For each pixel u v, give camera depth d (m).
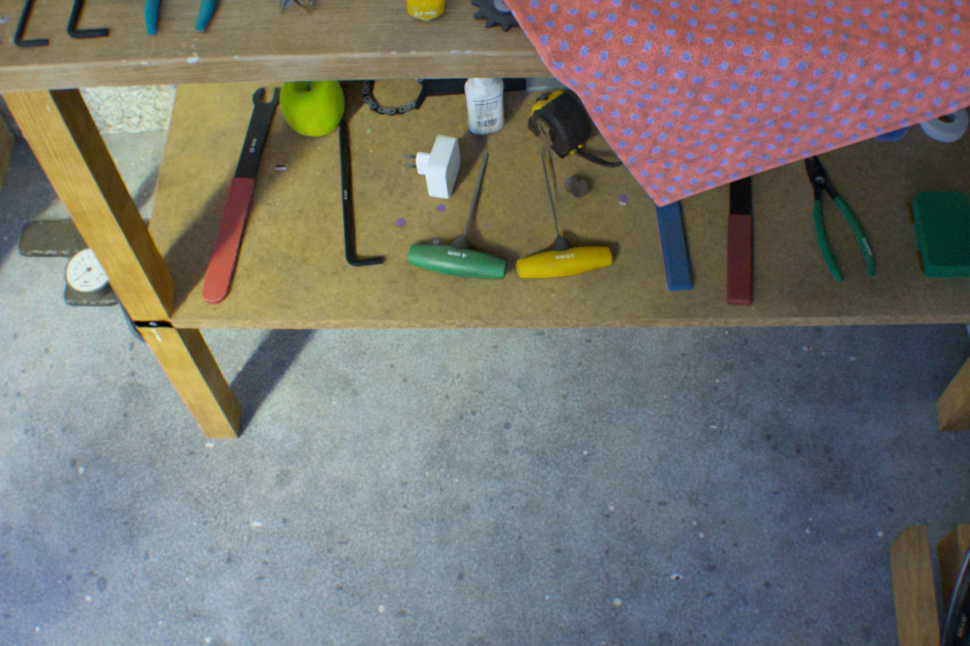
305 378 1.611
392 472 1.539
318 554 1.482
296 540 1.492
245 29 0.856
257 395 1.599
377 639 1.423
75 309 1.672
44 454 1.554
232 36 0.853
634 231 1.312
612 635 1.421
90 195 1.052
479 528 1.497
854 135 0.894
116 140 1.829
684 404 1.581
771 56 0.833
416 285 1.282
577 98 1.410
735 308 1.260
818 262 1.287
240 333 1.648
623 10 0.844
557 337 1.637
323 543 1.489
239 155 1.376
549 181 1.348
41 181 1.792
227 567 1.473
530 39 0.837
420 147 1.376
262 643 1.421
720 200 1.331
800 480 1.520
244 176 1.354
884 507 1.496
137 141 1.827
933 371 1.596
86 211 1.075
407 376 1.610
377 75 0.860
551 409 1.581
